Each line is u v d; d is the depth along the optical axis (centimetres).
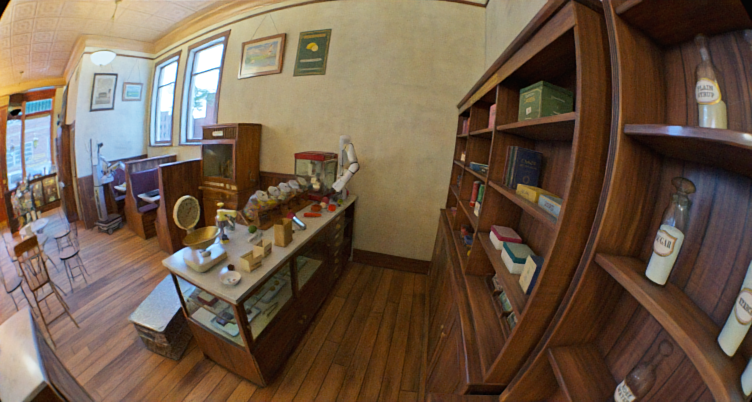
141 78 284.2
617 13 18.2
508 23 132.2
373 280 275.4
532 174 89.9
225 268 108.6
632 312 28.9
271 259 126.4
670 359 12.3
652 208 27.9
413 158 263.4
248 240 139.9
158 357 106.1
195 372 110.7
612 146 29.6
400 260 298.1
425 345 180.7
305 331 183.1
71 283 107.1
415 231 285.9
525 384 46.6
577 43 31.3
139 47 241.4
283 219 150.1
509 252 82.6
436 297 185.1
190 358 120.2
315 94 263.8
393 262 300.8
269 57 257.1
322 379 138.3
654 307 15.5
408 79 239.6
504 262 86.7
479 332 82.8
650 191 27.3
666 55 15.2
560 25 35.3
